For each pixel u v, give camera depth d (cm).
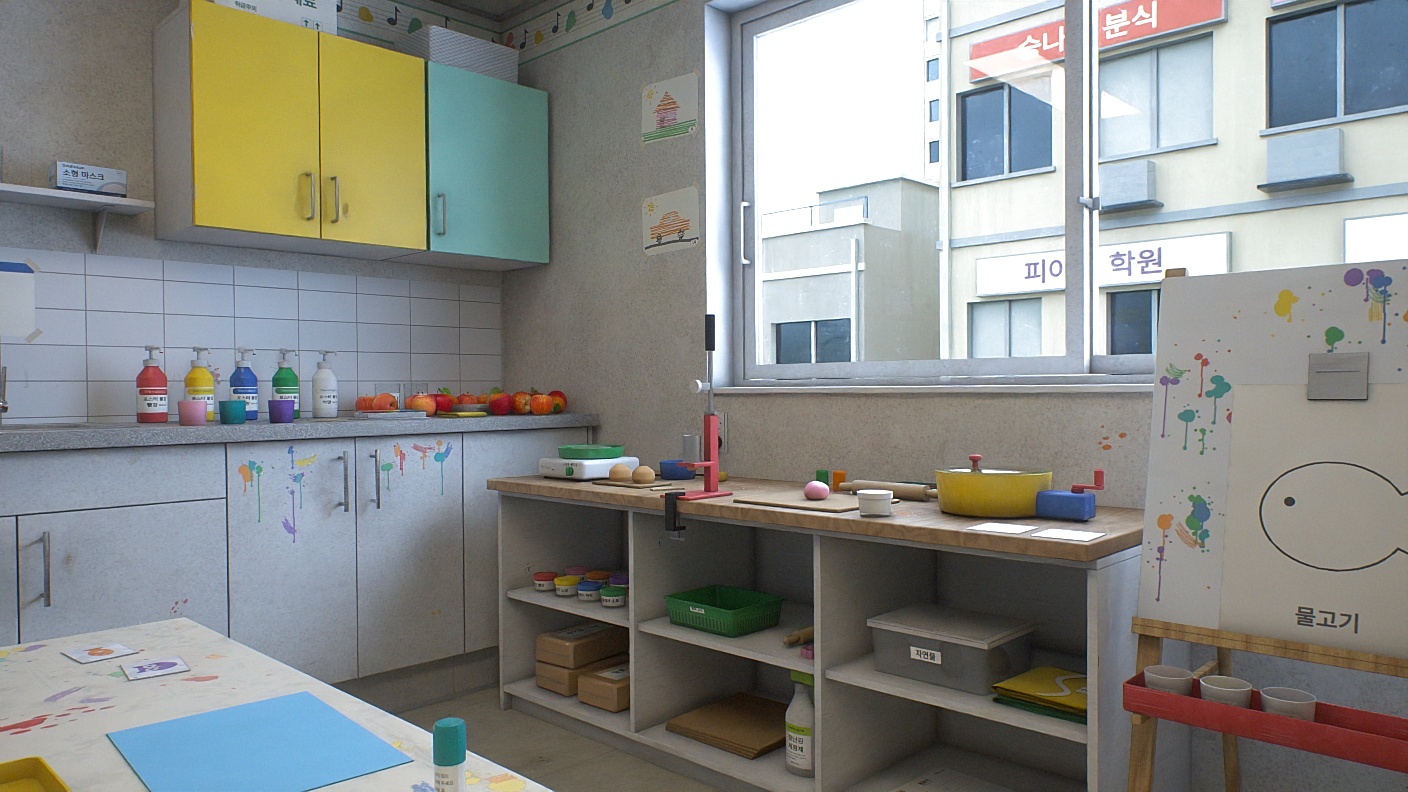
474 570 297.9
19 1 259.4
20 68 259.6
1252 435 158.1
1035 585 221.0
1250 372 160.3
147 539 231.9
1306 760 185.2
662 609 253.3
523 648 292.5
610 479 267.5
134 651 134.7
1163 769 186.6
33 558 215.3
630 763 246.2
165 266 284.6
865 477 255.4
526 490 270.6
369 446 272.8
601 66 328.3
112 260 274.6
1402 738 137.7
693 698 261.8
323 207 285.3
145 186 281.6
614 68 323.6
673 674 256.3
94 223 271.8
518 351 364.7
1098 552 163.2
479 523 299.1
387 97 299.9
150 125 282.5
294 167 279.1
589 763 246.5
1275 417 156.3
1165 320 171.4
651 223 311.9
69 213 267.9
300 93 280.2
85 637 143.3
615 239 324.6
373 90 296.5
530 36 356.3
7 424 255.0
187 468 238.3
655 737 243.1
